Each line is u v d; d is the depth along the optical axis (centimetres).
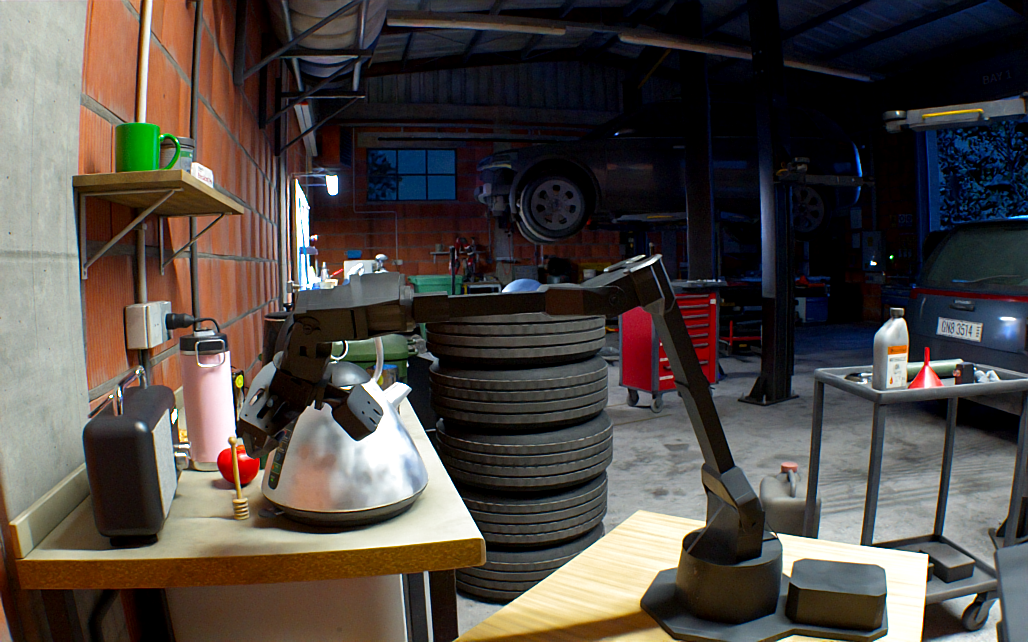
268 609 107.9
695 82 621.2
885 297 778.1
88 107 93.3
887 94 1037.2
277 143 412.4
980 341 339.9
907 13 783.9
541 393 208.7
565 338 211.3
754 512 66.6
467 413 213.4
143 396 78.0
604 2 917.0
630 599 75.6
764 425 443.7
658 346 486.7
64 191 81.3
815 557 82.0
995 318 328.6
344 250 1077.1
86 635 75.7
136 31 115.5
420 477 81.8
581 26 521.6
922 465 326.5
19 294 67.5
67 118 81.0
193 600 104.1
